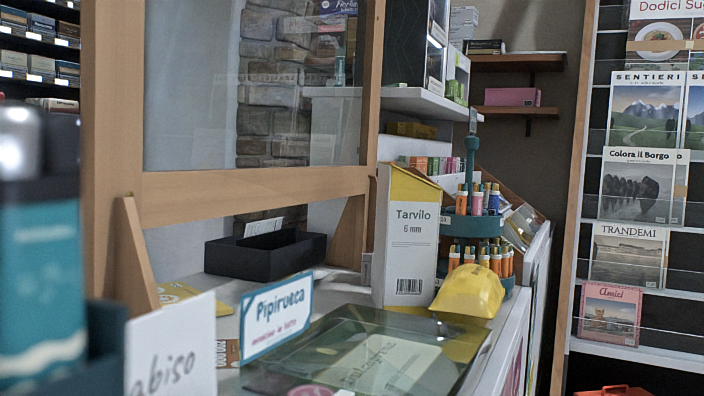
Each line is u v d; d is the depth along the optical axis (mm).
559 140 2214
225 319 786
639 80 1799
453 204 1122
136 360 253
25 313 125
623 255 1695
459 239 1007
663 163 1710
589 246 1764
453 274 786
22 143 122
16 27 1865
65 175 133
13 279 123
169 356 275
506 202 1755
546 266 1656
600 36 1925
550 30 2199
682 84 1751
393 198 803
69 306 136
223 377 592
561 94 2199
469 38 2077
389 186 801
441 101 1297
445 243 1134
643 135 1788
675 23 1817
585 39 1851
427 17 1216
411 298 821
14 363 124
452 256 931
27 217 125
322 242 1192
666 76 1770
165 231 2357
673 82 1761
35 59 1939
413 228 810
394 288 817
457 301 744
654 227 1675
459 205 949
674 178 1696
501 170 2311
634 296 1644
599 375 2061
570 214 1720
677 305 1612
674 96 1759
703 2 1787
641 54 1854
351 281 1046
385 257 811
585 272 1774
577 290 1717
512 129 2283
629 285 1682
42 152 131
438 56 1443
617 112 1820
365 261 1010
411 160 1178
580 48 2161
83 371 136
